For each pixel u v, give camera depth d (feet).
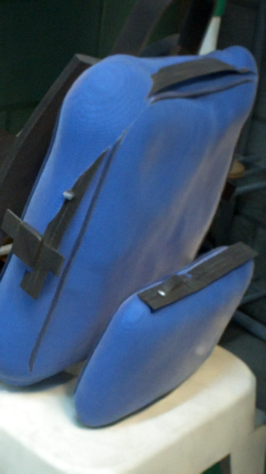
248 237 5.765
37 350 2.494
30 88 5.438
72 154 2.174
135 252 2.368
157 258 2.505
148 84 2.132
